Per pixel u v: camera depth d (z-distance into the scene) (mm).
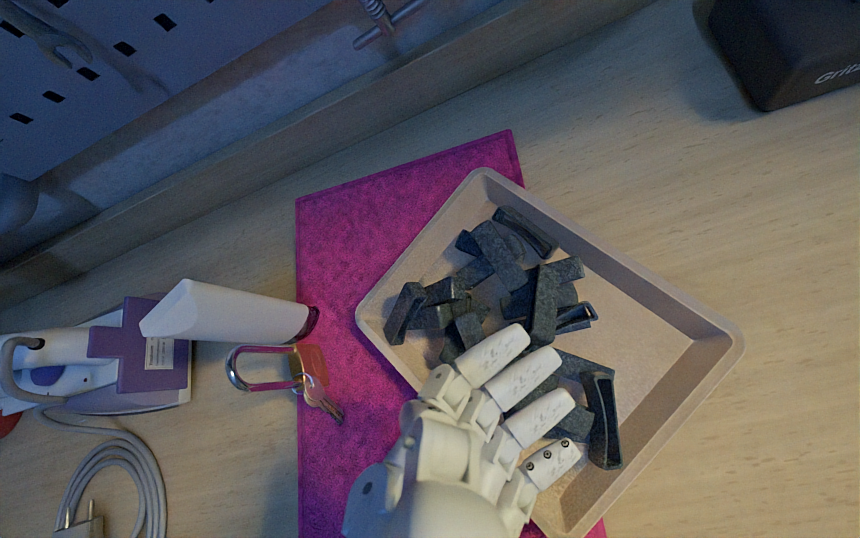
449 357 262
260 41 262
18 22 189
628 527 229
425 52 307
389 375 304
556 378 250
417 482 68
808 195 241
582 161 299
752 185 253
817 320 223
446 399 136
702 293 247
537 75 334
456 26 303
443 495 62
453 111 355
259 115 344
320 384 300
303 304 327
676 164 274
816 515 202
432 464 76
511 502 145
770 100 246
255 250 397
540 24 305
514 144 319
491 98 344
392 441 289
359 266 341
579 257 272
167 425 376
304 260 365
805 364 220
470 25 298
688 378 224
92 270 488
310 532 292
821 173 242
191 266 425
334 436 306
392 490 107
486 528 59
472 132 342
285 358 348
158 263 446
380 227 344
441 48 304
